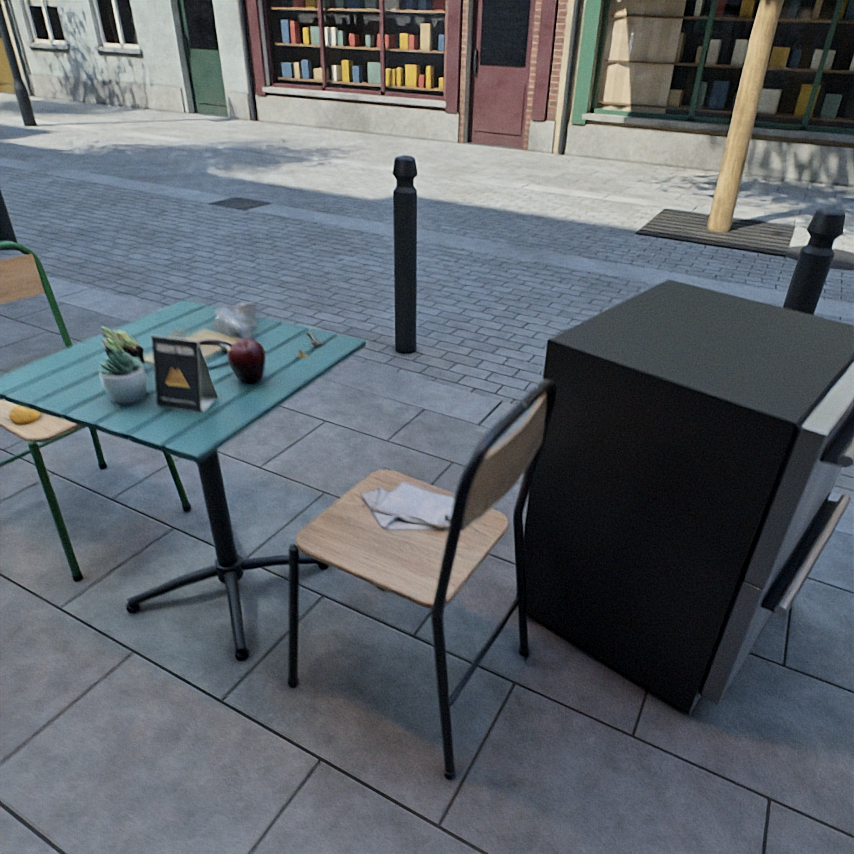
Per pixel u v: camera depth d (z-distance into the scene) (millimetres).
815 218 2201
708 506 1289
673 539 1376
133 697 1556
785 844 1318
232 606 1719
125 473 2331
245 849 1276
